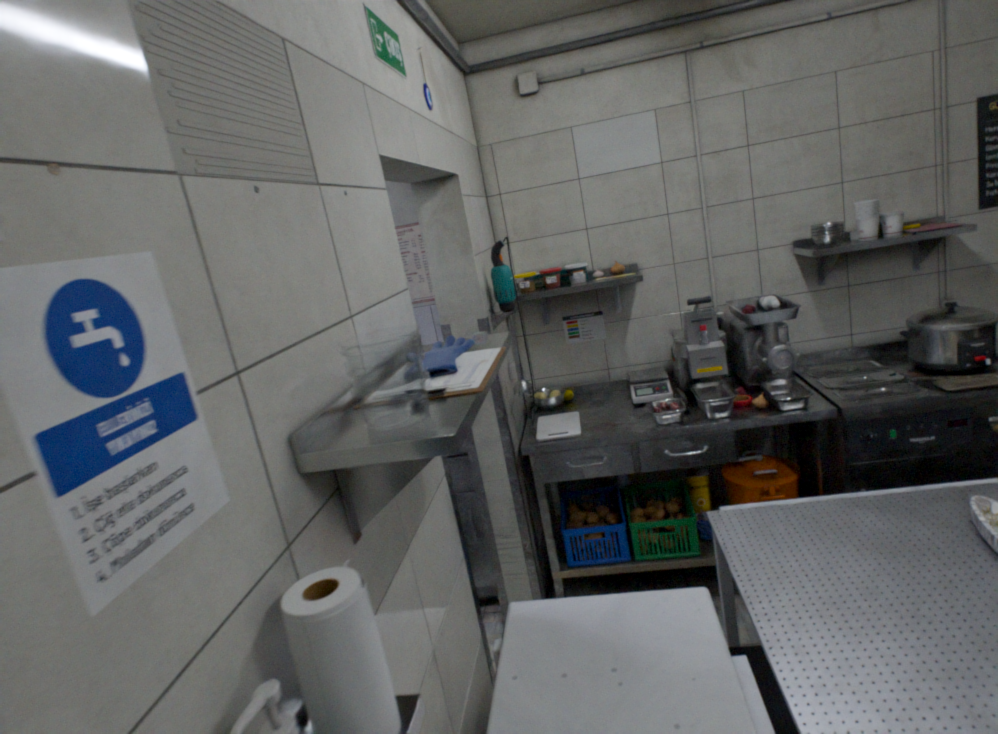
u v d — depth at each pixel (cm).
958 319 253.3
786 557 181.5
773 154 286.7
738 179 291.4
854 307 299.0
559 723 126.9
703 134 288.4
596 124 293.5
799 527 195.2
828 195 288.0
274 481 81.3
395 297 142.6
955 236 285.3
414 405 100.5
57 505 49.5
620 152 295.2
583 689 134.6
